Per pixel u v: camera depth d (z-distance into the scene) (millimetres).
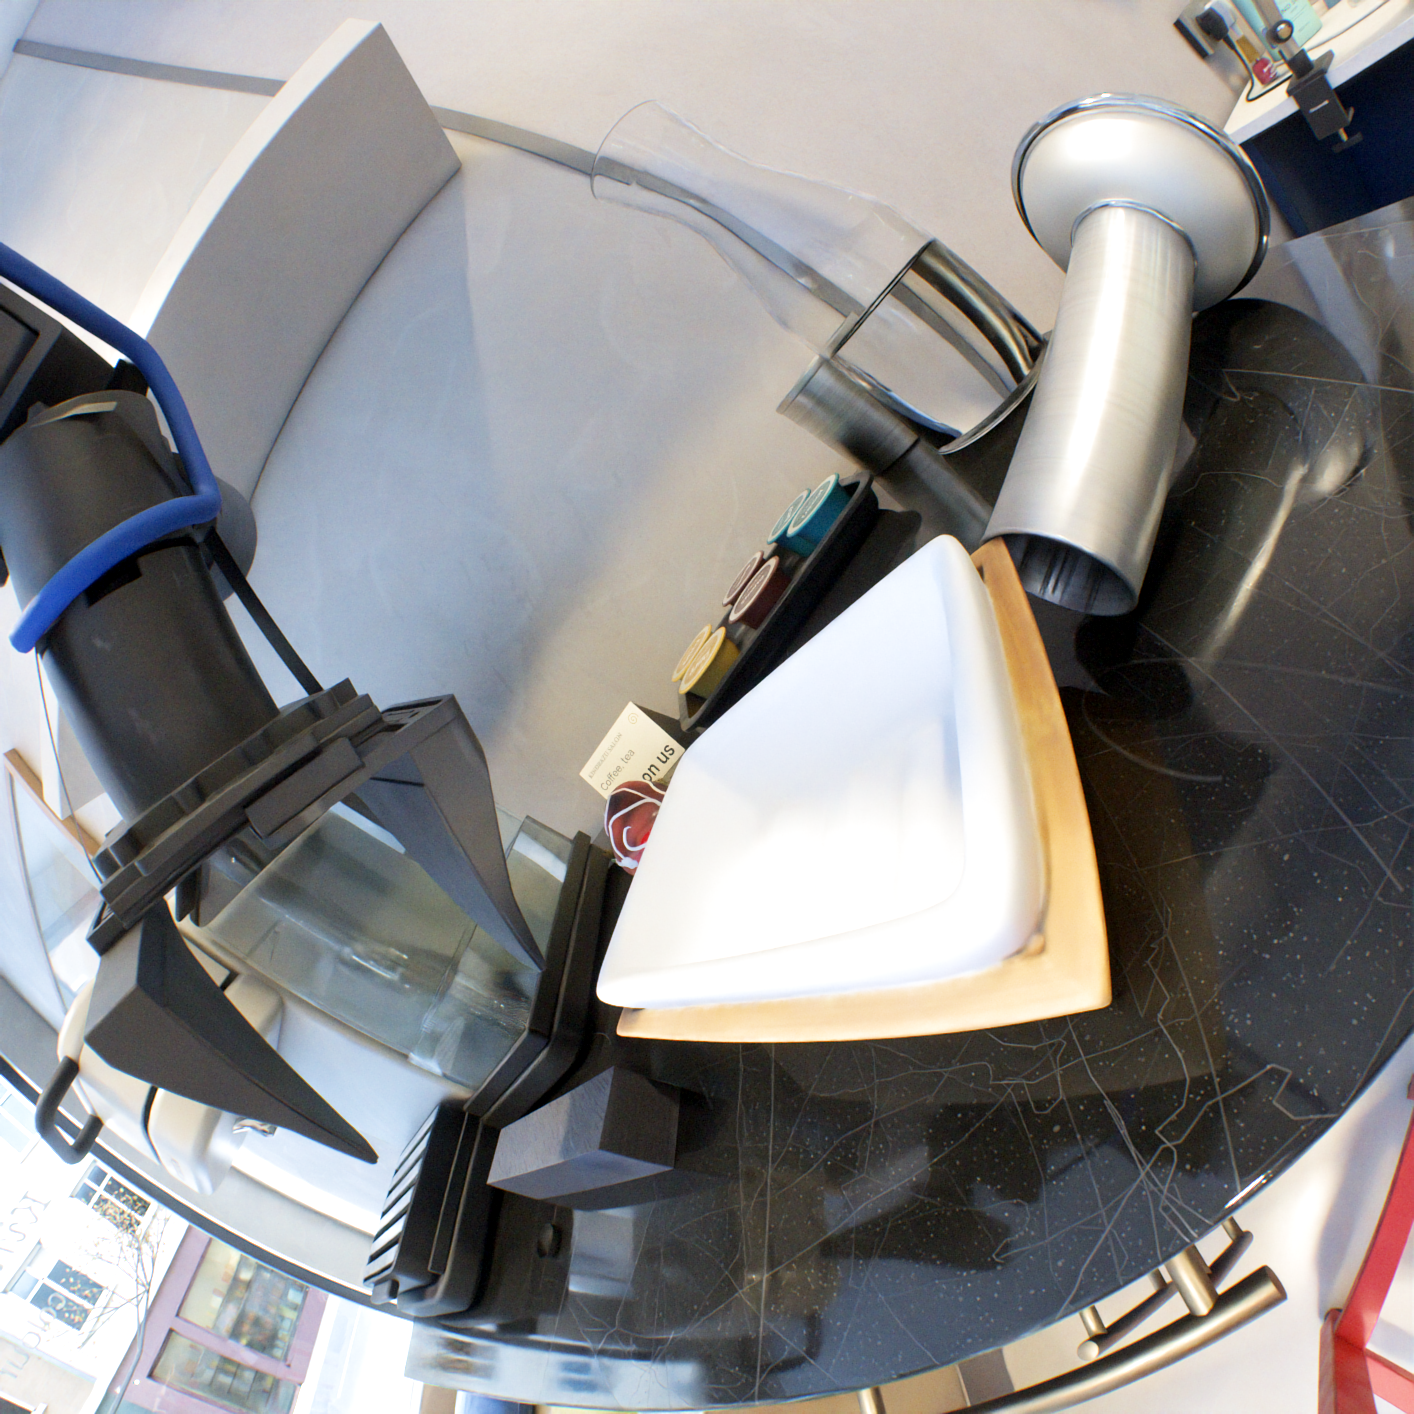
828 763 137
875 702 120
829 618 271
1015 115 260
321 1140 84
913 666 110
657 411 390
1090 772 89
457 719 128
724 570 440
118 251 214
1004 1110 66
